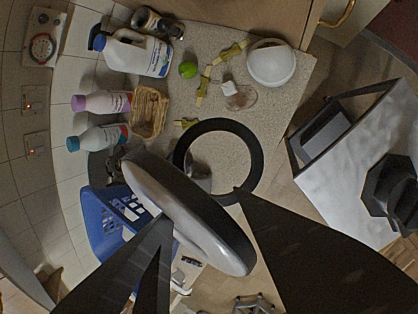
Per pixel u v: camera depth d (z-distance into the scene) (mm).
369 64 838
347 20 585
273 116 415
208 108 473
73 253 625
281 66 292
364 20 495
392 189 275
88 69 400
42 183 392
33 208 371
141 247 57
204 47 425
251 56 312
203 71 447
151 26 382
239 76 417
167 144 558
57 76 316
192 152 530
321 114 924
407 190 249
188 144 139
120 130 548
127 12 393
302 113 1155
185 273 744
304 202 1322
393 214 282
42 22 179
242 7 252
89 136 440
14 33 144
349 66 912
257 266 1694
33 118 298
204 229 53
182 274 742
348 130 374
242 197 63
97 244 614
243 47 389
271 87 396
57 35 236
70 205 546
